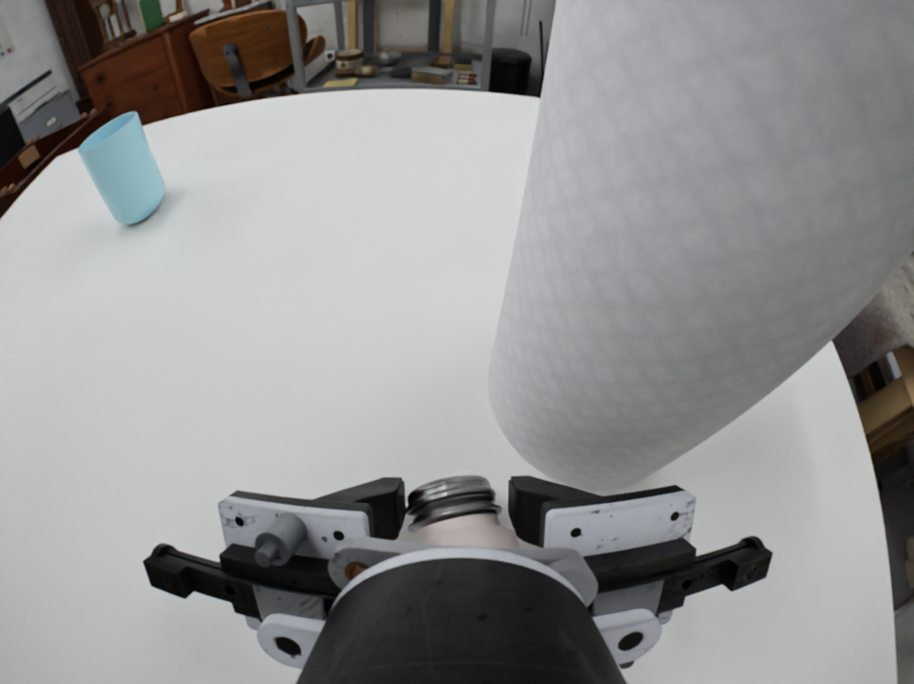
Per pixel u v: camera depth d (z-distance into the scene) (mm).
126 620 113
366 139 368
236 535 84
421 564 58
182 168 348
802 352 72
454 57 1328
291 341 225
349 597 55
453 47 1836
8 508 122
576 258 93
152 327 224
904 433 525
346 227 285
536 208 106
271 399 202
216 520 159
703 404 96
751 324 68
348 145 360
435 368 220
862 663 89
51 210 325
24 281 246
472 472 187
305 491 175
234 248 270
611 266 84
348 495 129
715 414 101
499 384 182
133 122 226
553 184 92
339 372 215
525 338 137
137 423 183
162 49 1285
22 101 894
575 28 62
